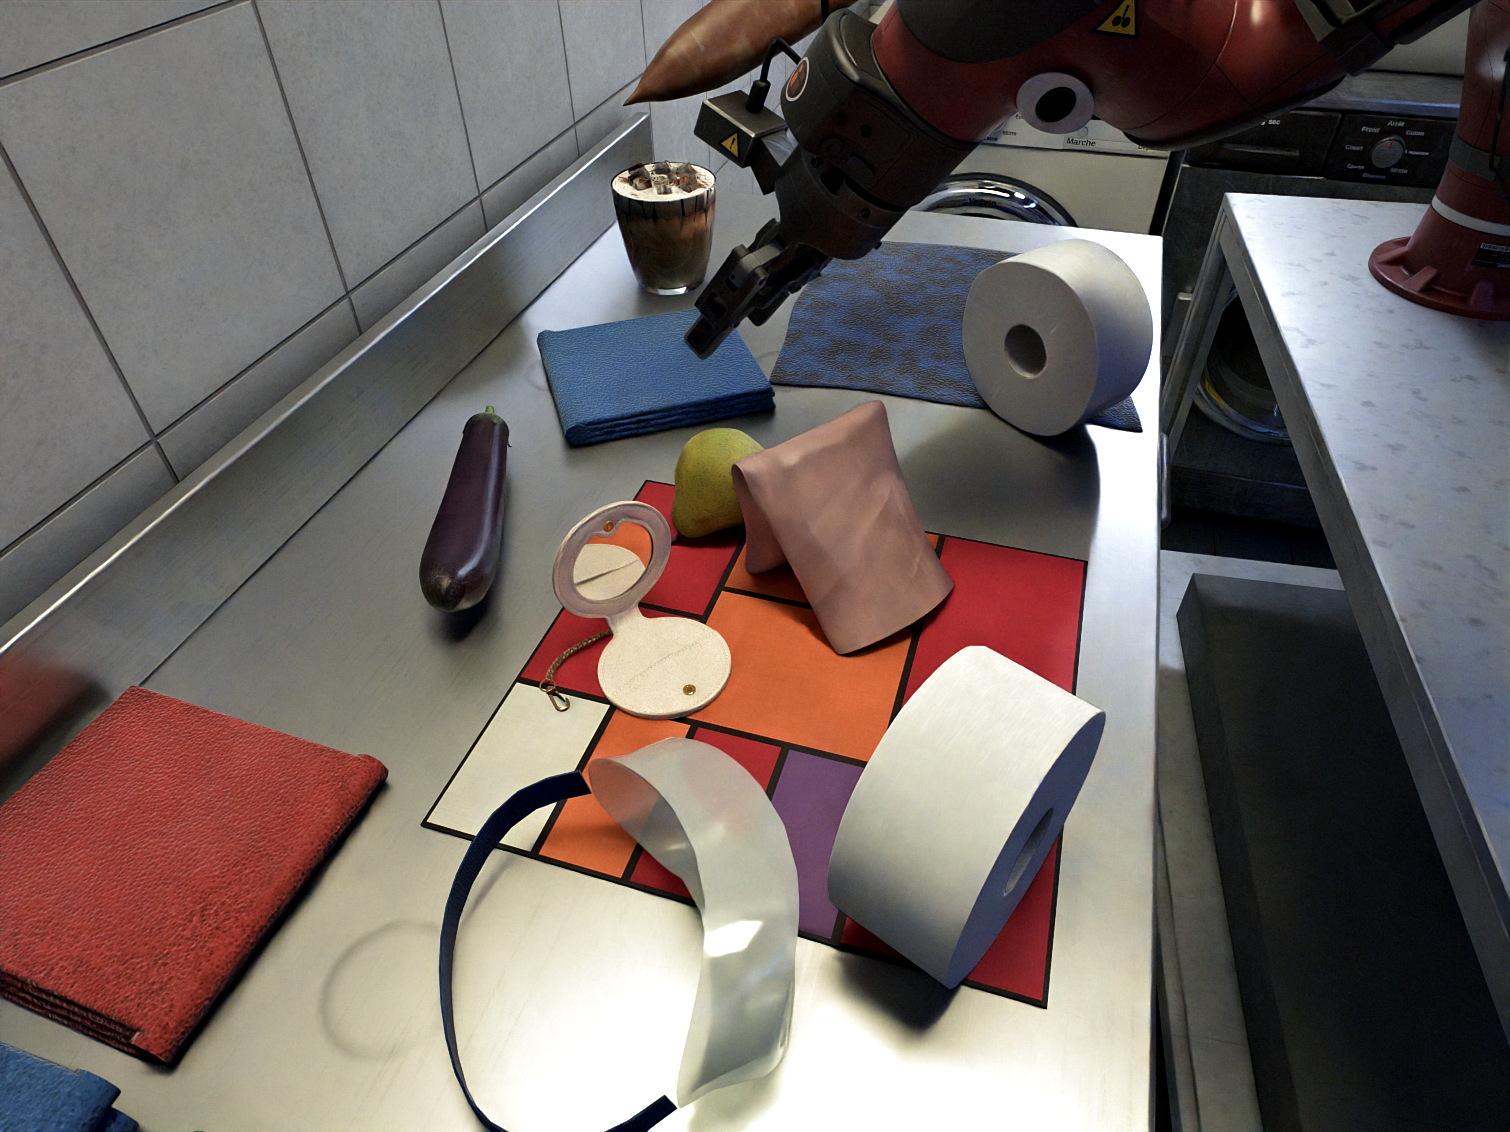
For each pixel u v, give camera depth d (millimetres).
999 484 709
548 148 972
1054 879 472
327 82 672
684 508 644
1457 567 782
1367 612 794
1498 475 871
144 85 542
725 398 768
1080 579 630
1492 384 983
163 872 463
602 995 436
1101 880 474
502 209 913
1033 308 697
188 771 507
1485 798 621
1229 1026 1146
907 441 752
